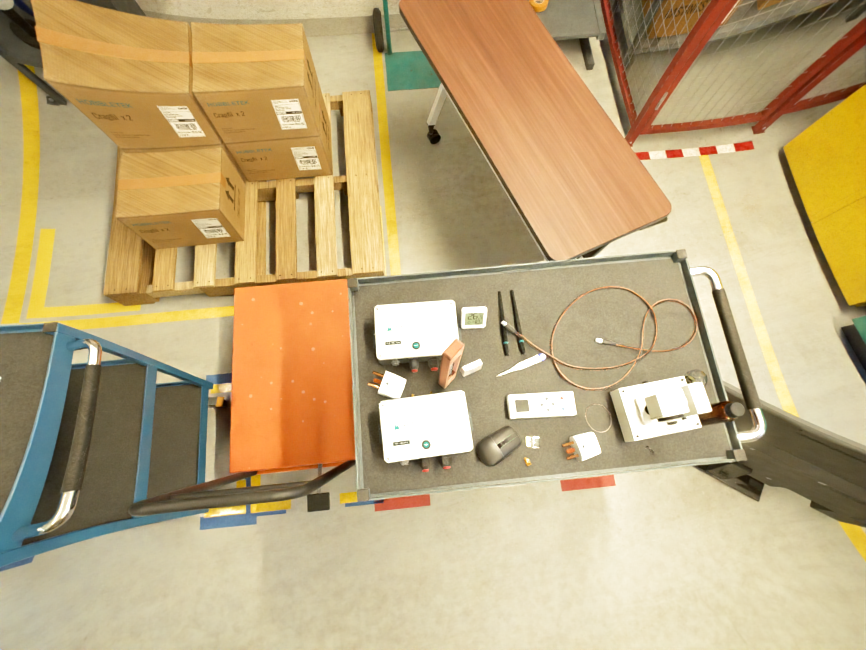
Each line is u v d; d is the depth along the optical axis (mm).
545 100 1536
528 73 1570
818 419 1956
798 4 2366
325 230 2035
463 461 997
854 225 2022
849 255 2039
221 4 2373
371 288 1114
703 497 1856
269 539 1789
